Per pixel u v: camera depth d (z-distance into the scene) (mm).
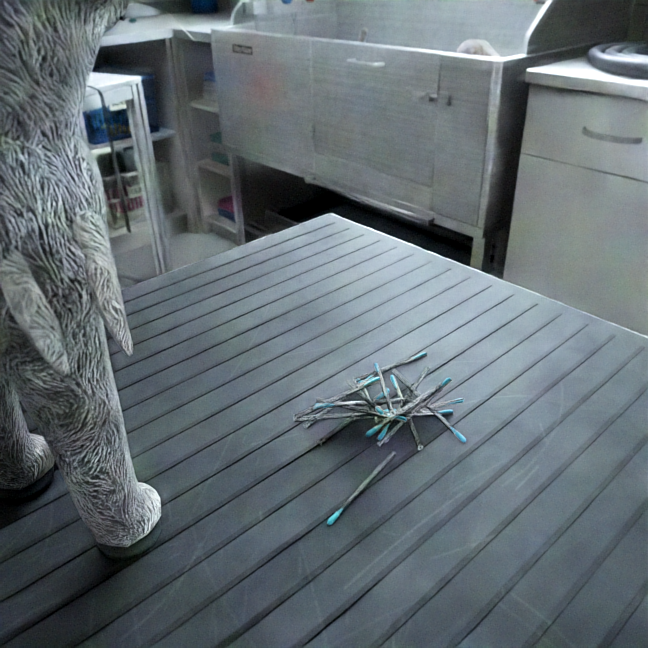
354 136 1834
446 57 1490
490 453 413
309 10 2373
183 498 386
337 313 576
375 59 1661
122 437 317
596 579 328
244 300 603
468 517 367
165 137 2638
